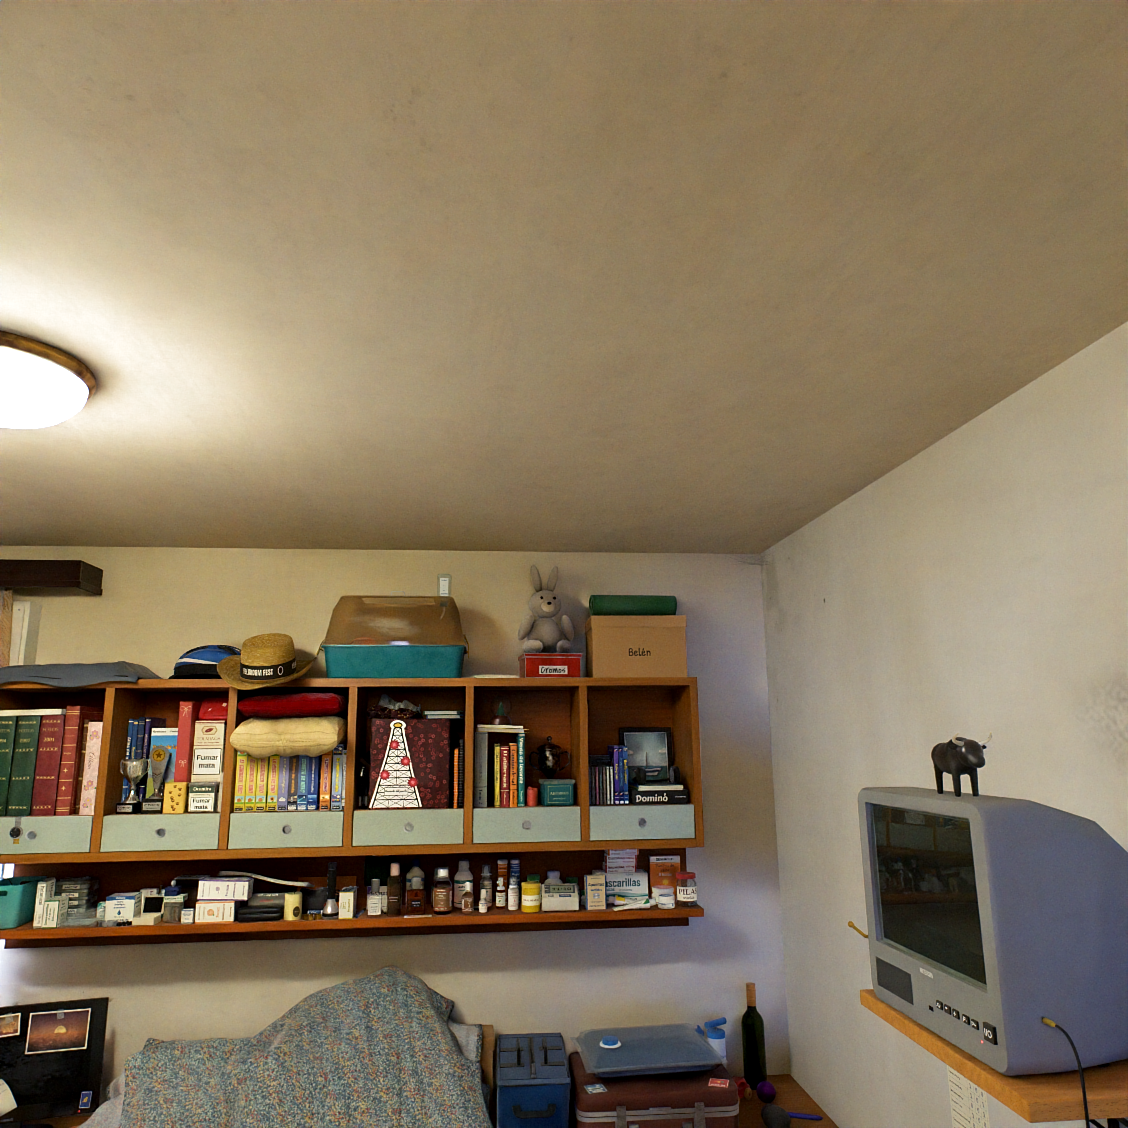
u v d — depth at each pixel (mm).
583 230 1122
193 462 2055
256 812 2598
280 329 1387
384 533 2800
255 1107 2257
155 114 905
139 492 2302
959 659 1862
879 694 2230
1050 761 1564
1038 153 981
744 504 2487
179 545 2945
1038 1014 1085
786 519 2668
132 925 2524
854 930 2362
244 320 1356
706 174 1012
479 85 869
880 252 1181
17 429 1824
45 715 2601
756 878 2942
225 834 2550
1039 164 1000
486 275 1230
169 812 2577
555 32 805
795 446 1984
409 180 1017
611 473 2176
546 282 1251
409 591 3027
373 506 2467
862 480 2259
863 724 2320
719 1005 2844
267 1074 2324
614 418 1795
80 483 2216
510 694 2982
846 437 1926
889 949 1359
